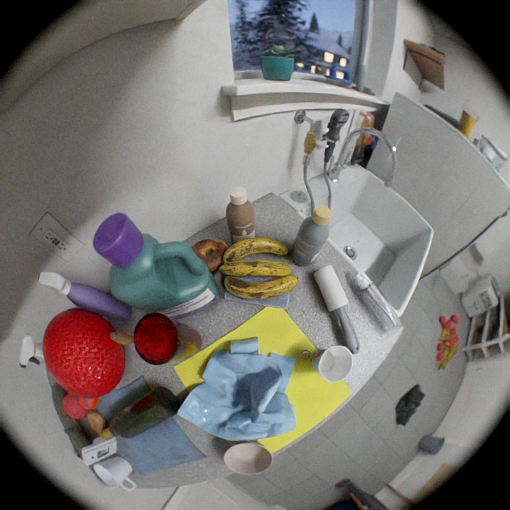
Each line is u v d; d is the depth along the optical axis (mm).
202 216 468
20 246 131
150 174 284
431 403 527
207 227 508
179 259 308
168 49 115
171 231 433
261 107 293
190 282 287
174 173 319
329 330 345
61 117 90
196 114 246
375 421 651
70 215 208
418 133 370
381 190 704
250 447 204
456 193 335
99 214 259
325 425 734
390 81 367
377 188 720
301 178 625
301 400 266
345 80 320
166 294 235
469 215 303
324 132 448
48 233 180
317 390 274
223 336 353
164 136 245
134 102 162
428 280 1210
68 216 205
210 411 254
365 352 305
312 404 257
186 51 133
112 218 161
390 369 873
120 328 355
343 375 233
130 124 187
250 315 376
